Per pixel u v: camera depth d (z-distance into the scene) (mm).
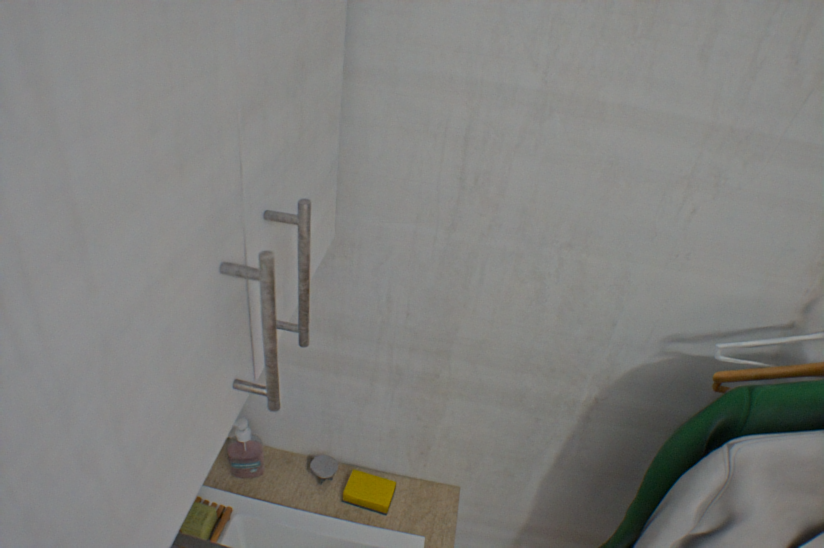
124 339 293
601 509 1134
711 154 699
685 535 729
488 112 726
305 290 527
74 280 241
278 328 560
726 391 705
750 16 600
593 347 904
